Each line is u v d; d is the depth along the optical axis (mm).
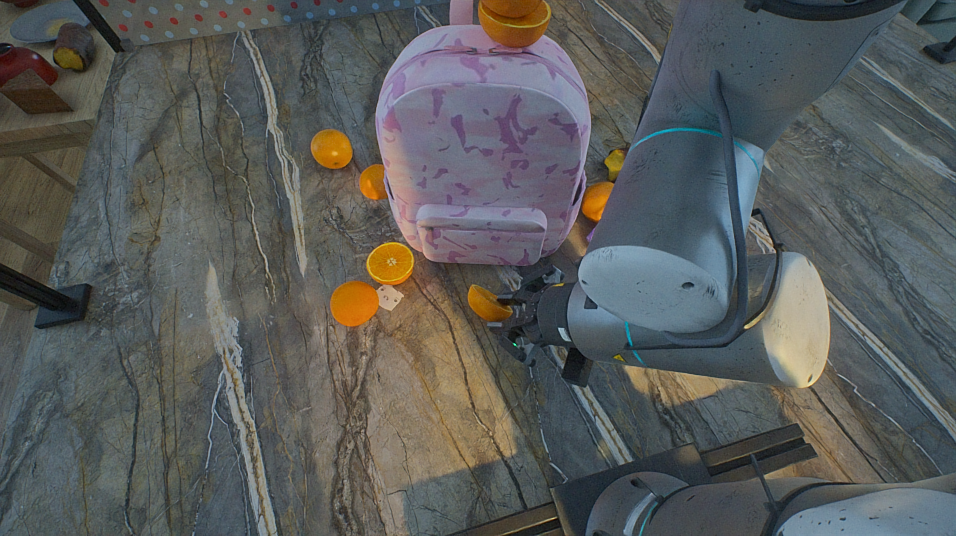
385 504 493
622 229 266
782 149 798
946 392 565
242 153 782
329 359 582
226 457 517
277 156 779
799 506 183
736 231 252
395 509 490
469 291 580
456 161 478
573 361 512
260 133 810
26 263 1609
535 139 445
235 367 575
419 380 568
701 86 245
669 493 351
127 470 509
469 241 573
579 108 433
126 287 637
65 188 1801
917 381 572
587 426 539
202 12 932
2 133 917
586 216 683
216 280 644
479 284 644
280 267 657
